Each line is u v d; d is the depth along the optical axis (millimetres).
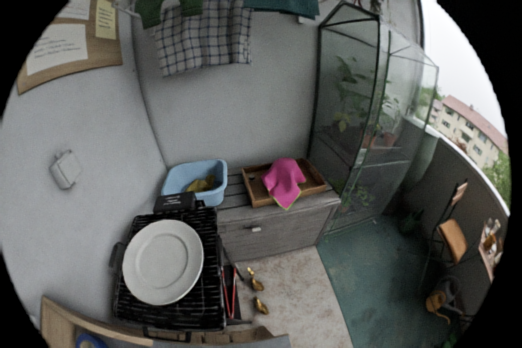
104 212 381
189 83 704
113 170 457
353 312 700
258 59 682
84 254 247
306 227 914
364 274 892
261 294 900
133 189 590
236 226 772
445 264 597
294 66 726
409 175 895
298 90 829
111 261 284
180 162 1015
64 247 181
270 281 967
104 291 269
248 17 414
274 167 819
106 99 381
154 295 253
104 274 301
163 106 750
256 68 715
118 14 236
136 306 286
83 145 295
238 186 900
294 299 854
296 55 681
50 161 165
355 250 1058
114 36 286
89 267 250
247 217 737
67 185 207
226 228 721
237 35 445
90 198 322
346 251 1066
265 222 792
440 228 547
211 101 799
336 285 878
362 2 367
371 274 877
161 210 463
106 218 386
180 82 688
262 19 522
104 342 100
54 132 168
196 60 499
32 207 100
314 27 558
